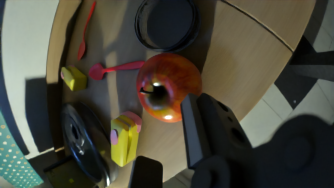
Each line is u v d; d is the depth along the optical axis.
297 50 0.598
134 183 0.068
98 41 0.246
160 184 0.076
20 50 0.204
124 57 0.215
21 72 0.240
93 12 0.245
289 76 0.674
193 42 0.155
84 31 0.255
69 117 0.285
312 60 0.366
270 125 0.810
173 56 0.121
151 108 0.125
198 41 0.152
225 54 0.139
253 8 0.109
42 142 0.463
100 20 0.235
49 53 0.287
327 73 0.253
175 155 0.199
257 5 0.105
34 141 0.408
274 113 0.784
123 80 0.225
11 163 0.170
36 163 0.471
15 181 0.192
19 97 0.266
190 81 0.113
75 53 0.310
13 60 0.196
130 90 0.220
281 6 0.089
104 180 0.254
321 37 0.437
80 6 0.275
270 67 0.114
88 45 0.268
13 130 0.275
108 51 0.233
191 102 0.054
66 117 0.310
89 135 0.236
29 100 0.312
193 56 0.158
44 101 0.381
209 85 0.155
